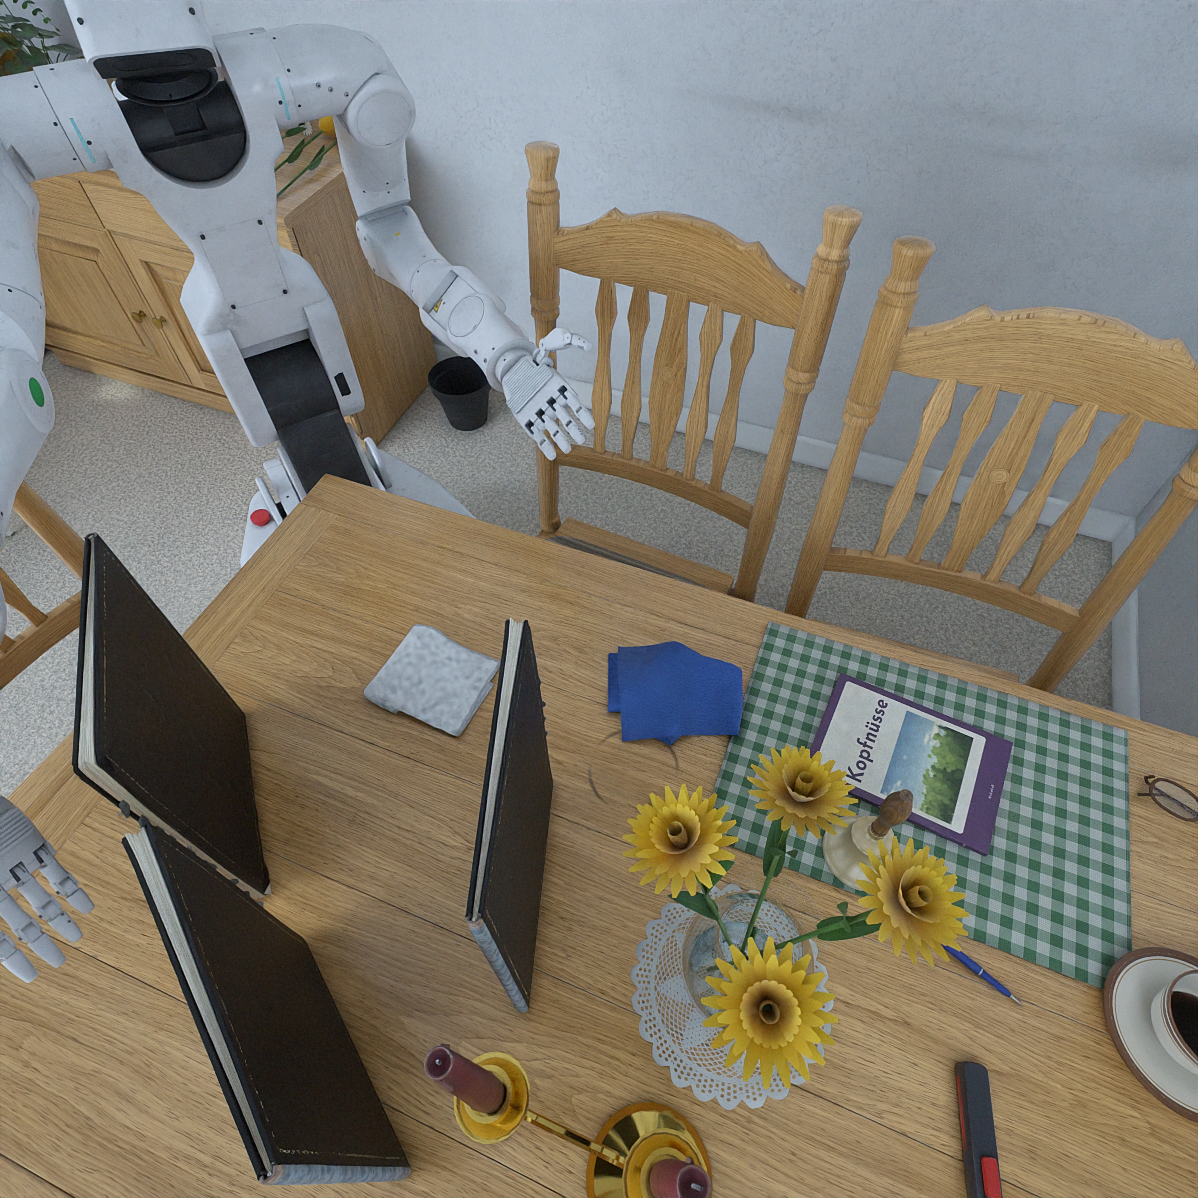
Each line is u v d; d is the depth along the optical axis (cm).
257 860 81.8
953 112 151.4
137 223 191.8
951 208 164.2
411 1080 71.5
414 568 108.3
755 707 94.5
